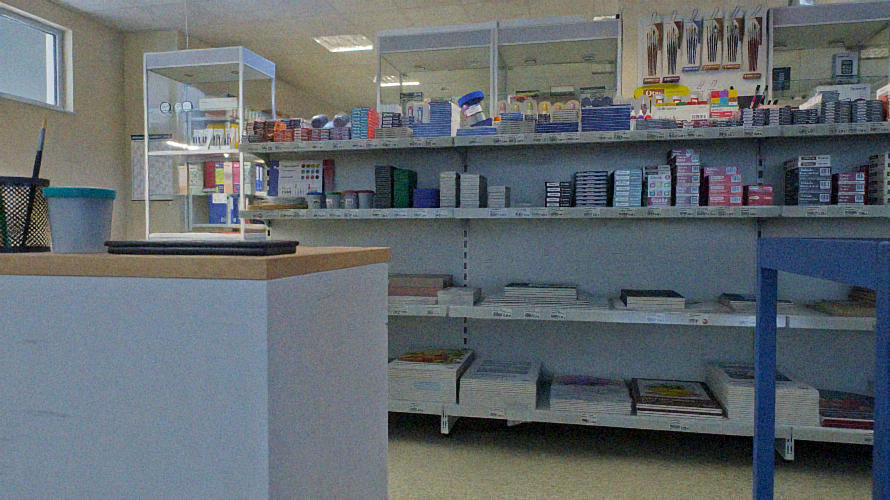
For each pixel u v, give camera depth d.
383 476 1.090
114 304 0.731
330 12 6.045
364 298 0.988
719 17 4.070
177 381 0.715
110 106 6.515
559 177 2.788
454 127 2.672
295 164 3.051
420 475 2.116
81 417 0.746
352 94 9.677
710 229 2.653
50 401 0.756
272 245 0.743
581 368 2.792
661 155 2.688
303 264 0.773
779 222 2.592
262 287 0.686
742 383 2.306
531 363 2.746
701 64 4.164
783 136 2.476
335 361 0.875
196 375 0.709
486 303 2.512
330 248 1.042
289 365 0.739
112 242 0.776
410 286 2.711
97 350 0.738
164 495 0.724
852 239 0.949
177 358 0.714
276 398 0.708
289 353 0.738
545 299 2.522
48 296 0.752
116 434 0.736
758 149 2.600
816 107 2.344
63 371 0.750
